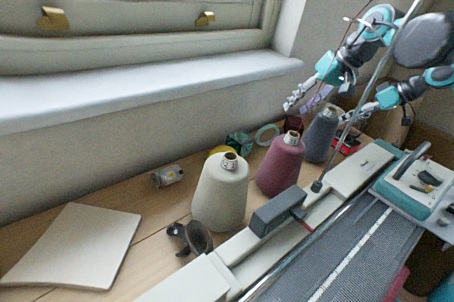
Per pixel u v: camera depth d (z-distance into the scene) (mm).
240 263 453
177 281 368
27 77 477
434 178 631
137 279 460
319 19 832
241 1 743
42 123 415
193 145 766
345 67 577
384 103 737
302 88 649
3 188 482
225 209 513
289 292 430
